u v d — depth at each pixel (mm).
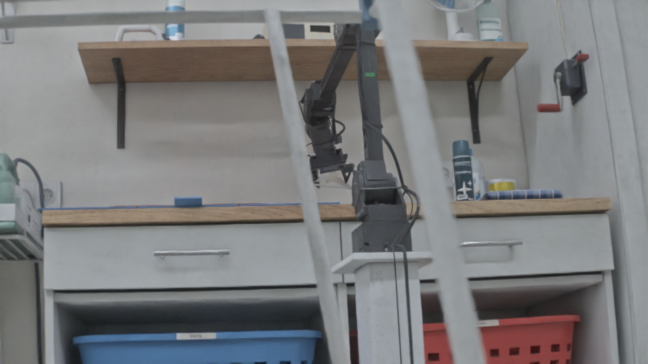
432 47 2494
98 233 1923
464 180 2088
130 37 2673
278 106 2677
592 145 2236
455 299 462
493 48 2517
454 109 2745
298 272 1957
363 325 1726
